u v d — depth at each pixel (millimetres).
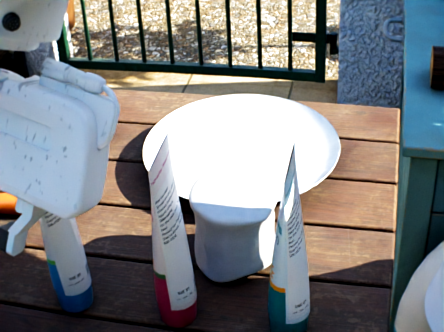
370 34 2088
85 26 2314
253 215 610
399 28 2058
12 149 476
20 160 475
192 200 630
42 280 665
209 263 647
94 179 478
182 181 753
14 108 469
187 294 593
